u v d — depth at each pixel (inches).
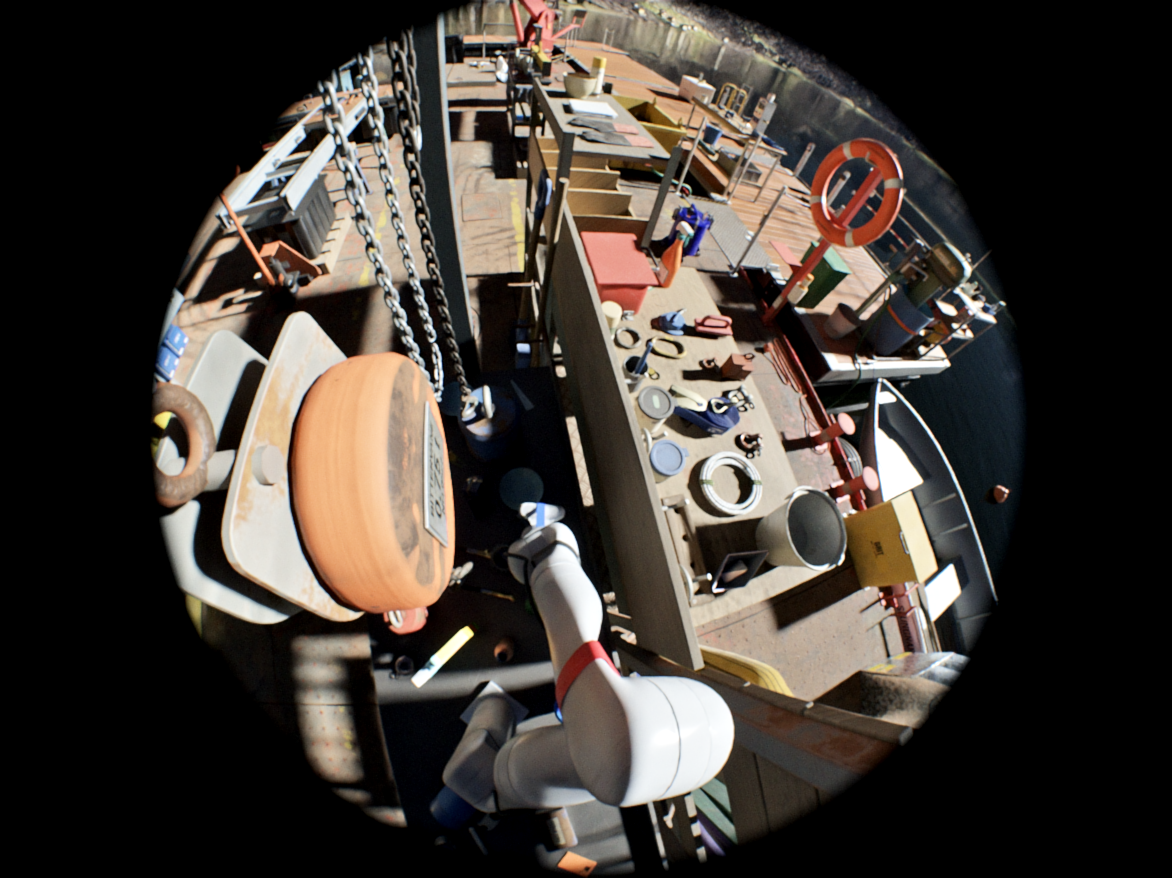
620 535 31.37
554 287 48.91
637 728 6.60
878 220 55.97
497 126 149.60
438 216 22.11
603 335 29.23
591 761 6.68
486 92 183.71
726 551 34.68
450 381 39.61
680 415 40.71
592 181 56.40
